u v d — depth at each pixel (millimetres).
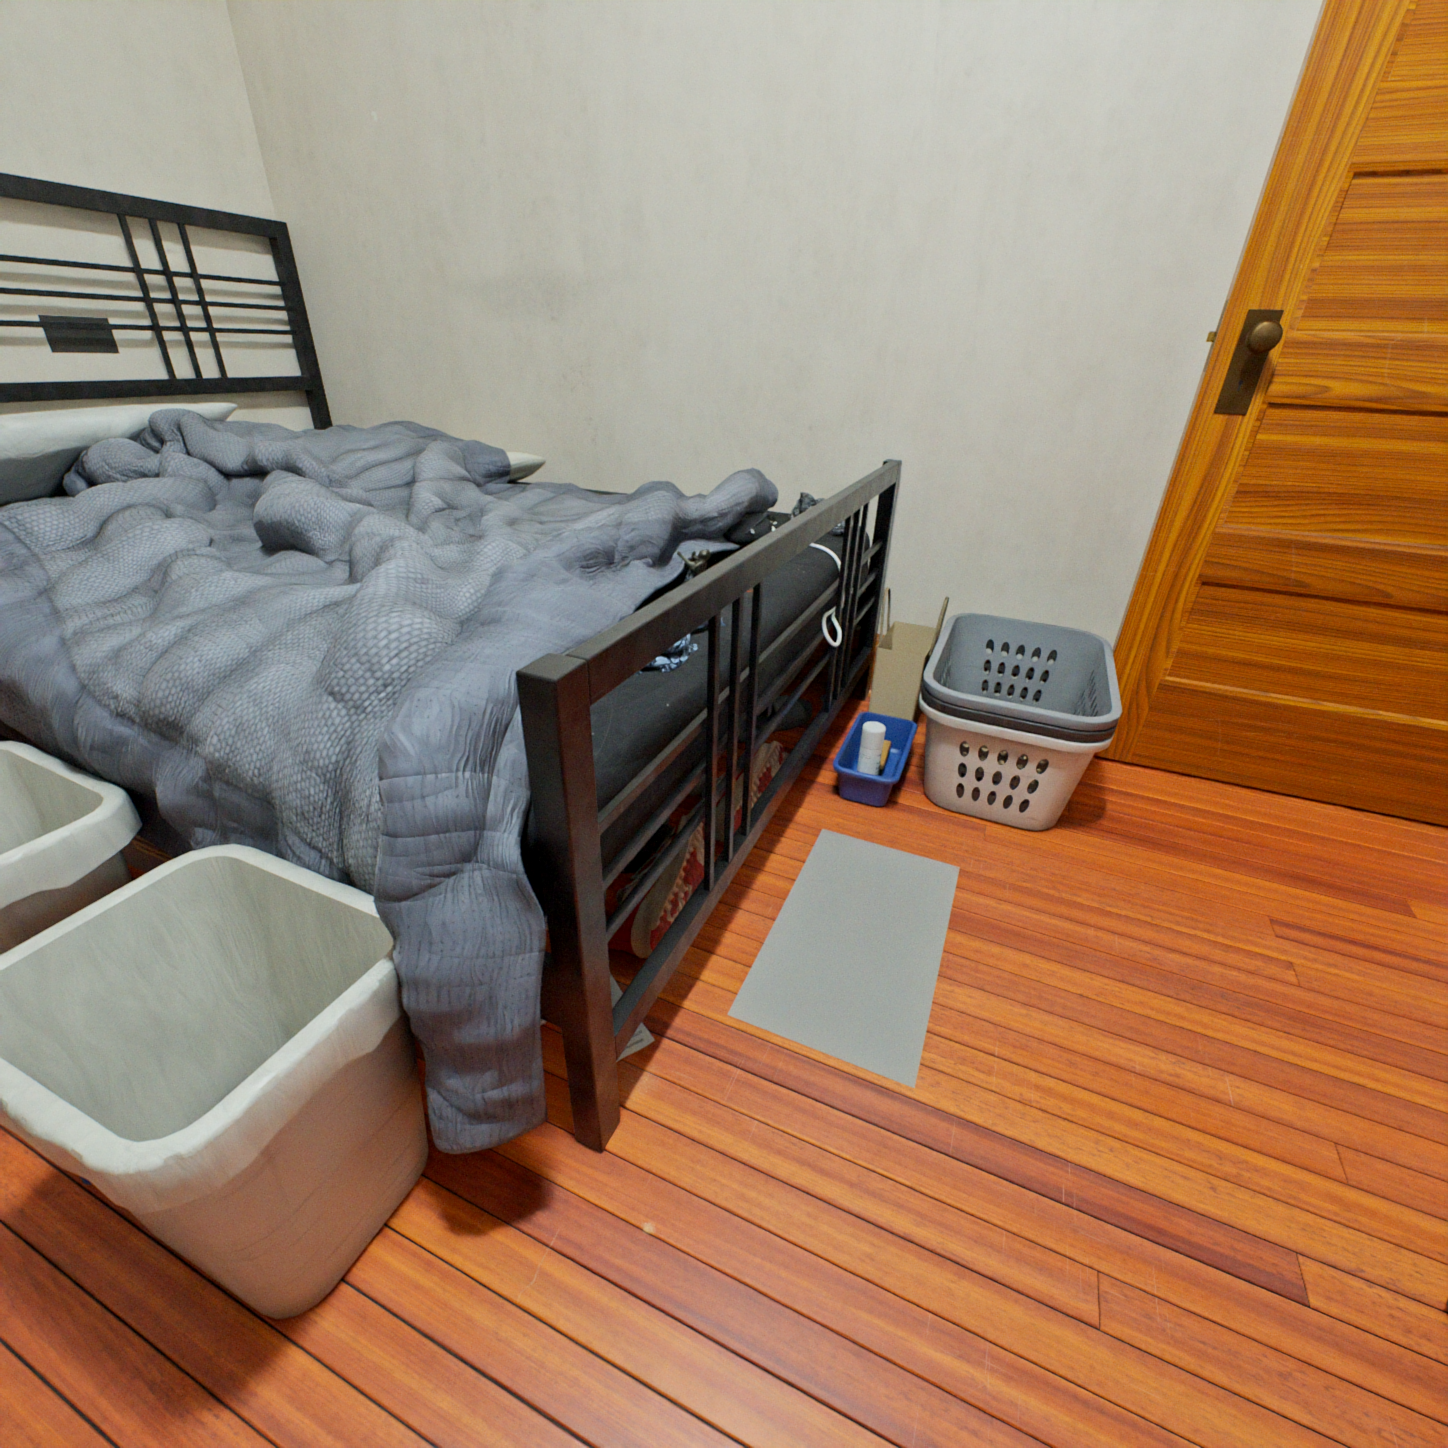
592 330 1880
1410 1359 698
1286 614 1452
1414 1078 976
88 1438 617
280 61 1902
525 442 2116
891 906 1242
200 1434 622
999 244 1450
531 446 2113
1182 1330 713
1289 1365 691
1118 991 1093
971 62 1346
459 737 629
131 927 718
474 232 1893
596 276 1812
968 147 1402
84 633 896
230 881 785
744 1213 795
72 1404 638
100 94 1701
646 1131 874
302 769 720
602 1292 725
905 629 1834
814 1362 680
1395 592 1359
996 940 1179
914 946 1160
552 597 836
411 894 600
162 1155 489
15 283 1636
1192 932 1211
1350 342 1227
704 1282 735
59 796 931
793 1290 732
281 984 840
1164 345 1414
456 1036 637
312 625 848
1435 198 1125
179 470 1483
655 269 1746
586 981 702
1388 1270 767
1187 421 1376
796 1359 682
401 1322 697
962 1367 681
